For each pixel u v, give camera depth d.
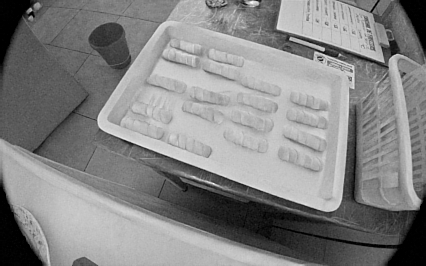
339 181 0.268
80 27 1.682
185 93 0.366
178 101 0.358
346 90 0.336
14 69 0.799
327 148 0.321
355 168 0.315
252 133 0.337
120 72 1.467
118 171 1.161
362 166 0.295
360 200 0.281
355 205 0.293
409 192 0.177
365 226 0.279
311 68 0.360
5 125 0.883
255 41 0.433
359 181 0.292
